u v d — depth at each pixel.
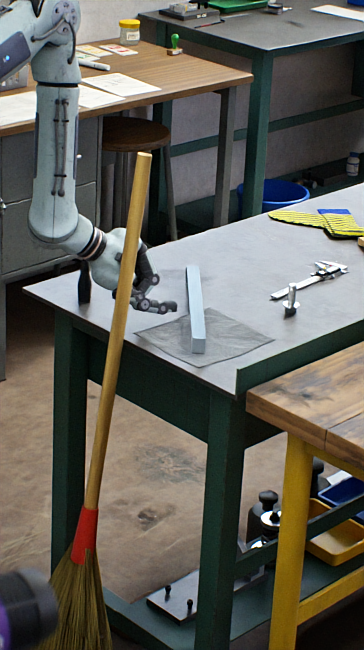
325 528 2.876
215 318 2.688
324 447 2.286
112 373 2.589
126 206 5.083
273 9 4.909
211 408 2.522
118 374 2.780
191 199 5.315
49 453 3.786
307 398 2.363
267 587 2.996
